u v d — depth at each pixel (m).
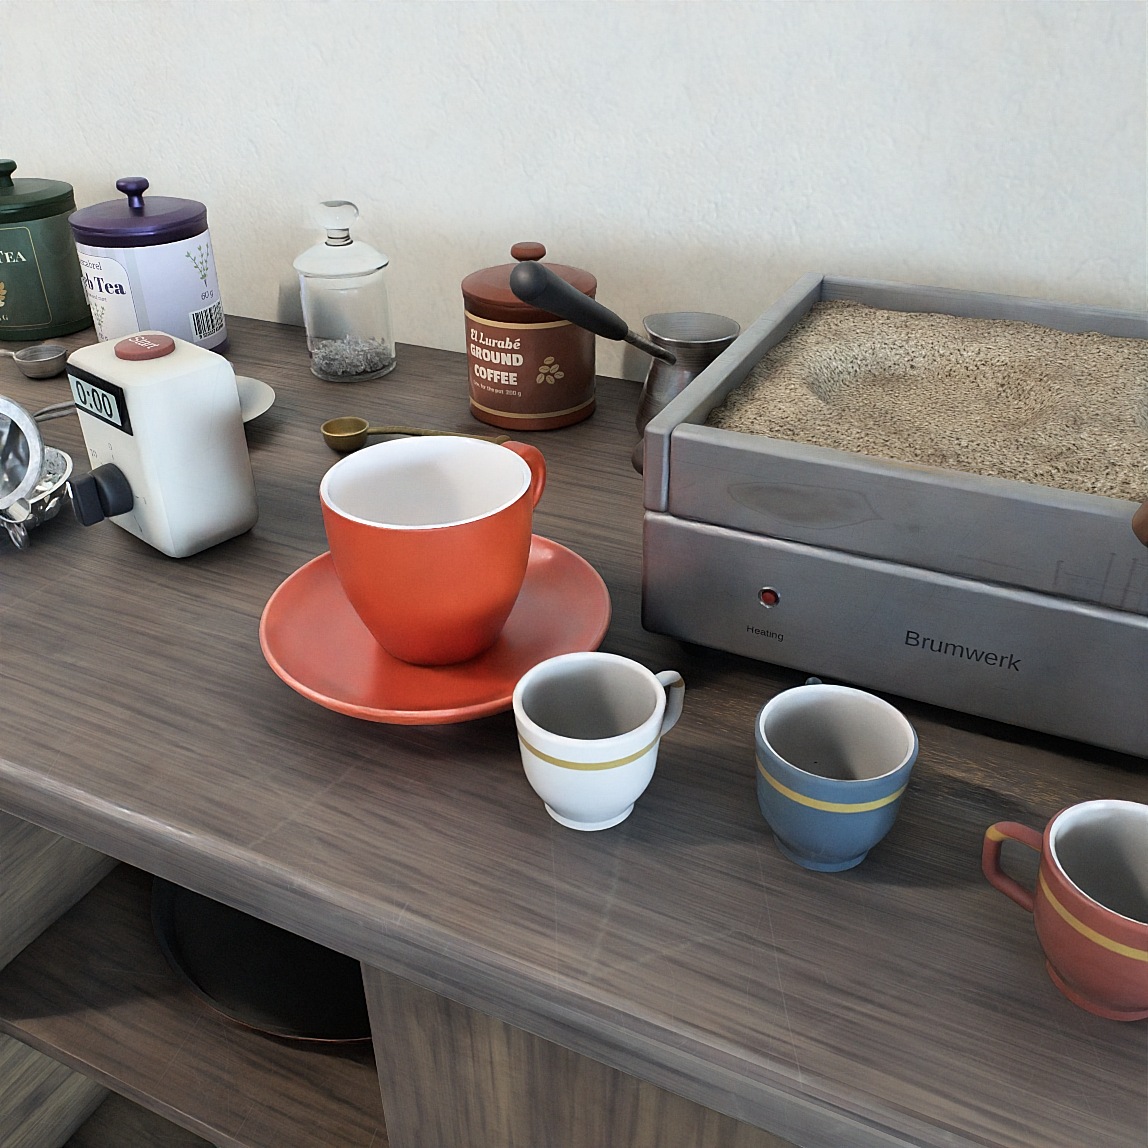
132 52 0.897
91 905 0.831
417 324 0.900
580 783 0.396
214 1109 0.688
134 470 0.573
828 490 0.433
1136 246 0.649
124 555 0.603
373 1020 0.451
